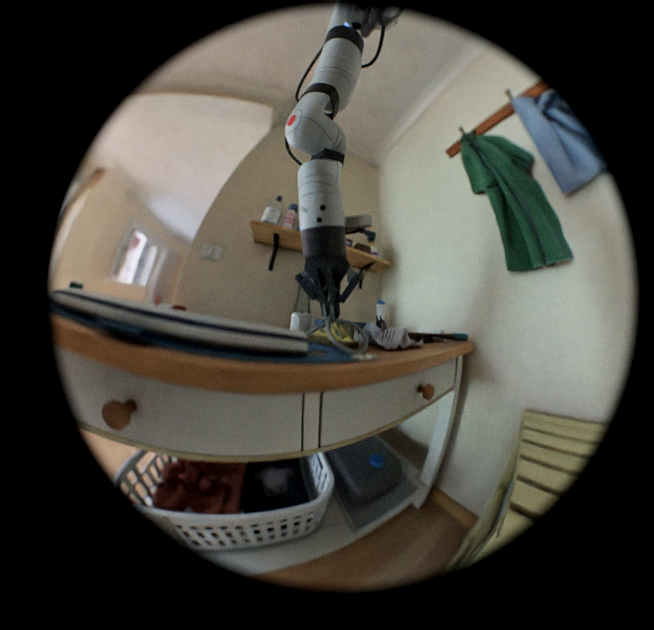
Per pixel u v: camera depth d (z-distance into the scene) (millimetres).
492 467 165
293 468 307
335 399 171
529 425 112
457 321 459
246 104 448
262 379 108
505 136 203
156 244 1854
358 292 855
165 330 88
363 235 949
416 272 689
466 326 422
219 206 530
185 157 800
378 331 327
